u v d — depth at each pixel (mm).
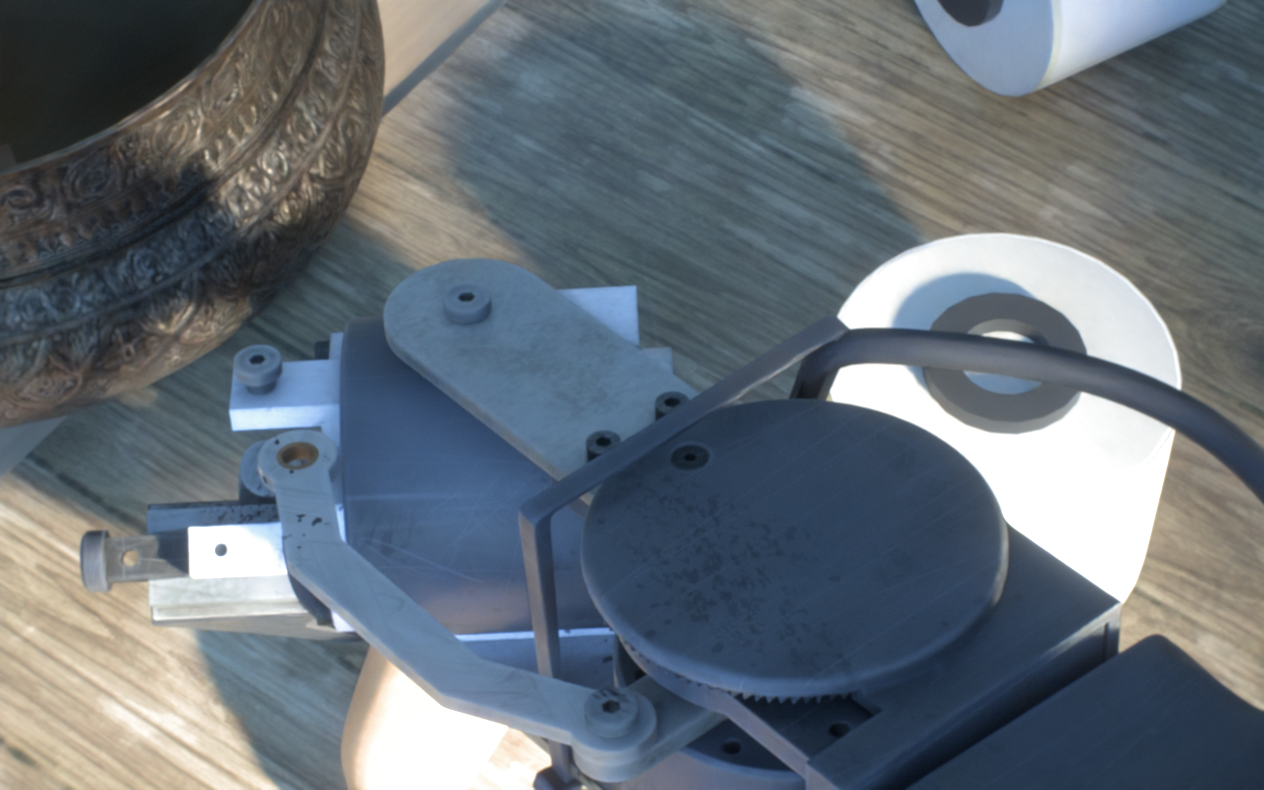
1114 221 813
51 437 772
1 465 770
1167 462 765
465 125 835
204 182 731
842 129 833
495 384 485
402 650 455
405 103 840
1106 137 831
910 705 426
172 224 728
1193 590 742
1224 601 740
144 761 715
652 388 482
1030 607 440
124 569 627
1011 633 436
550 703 445
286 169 747
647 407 479
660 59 850
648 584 442
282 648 733
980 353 471
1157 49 851
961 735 429
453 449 496
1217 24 857
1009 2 804
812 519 451
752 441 465
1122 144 830
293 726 720
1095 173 823
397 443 496
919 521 450
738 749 450
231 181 736
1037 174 823
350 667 730
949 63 848
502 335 494
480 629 514
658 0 863
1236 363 784
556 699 445
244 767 714
